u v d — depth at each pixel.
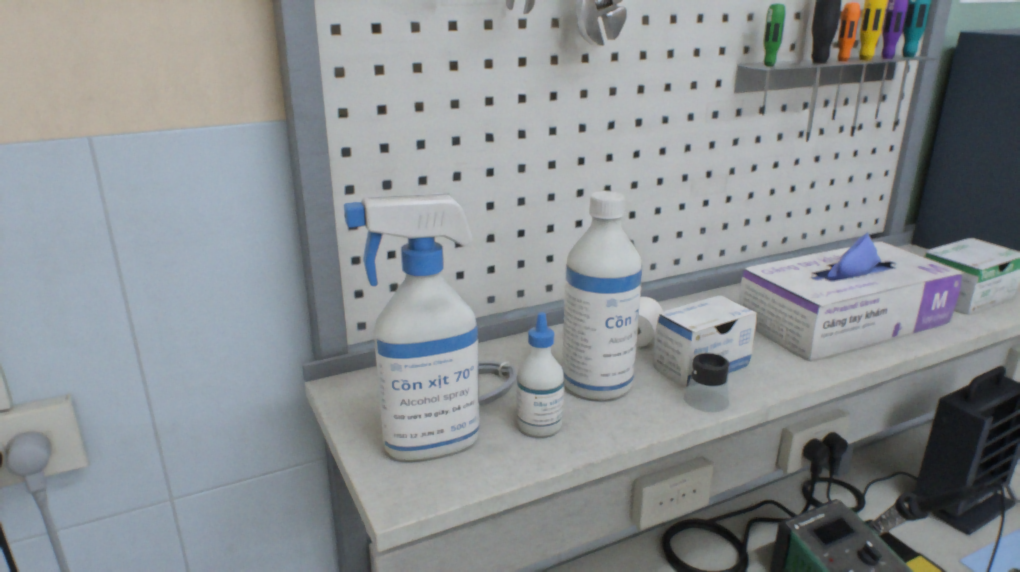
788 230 1.030
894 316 0.823
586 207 0.859
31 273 0.653
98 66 0.622
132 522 0.780
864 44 0.923
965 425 1.111
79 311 0.683
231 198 0.709
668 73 0.844
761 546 1.140
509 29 0.738
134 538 0.788
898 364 0.789
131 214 0.674
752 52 0.889
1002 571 1.085
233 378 0.775
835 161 1.024
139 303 0.705
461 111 0.746
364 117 0.703
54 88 0.613
